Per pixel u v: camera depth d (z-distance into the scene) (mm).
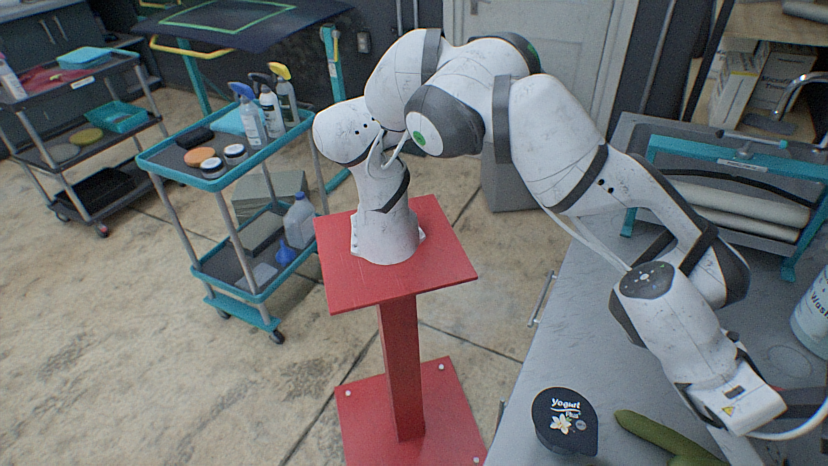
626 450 764
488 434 1694
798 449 755
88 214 2589
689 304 532
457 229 2595
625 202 575
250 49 2306
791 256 1033
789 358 885
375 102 751
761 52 1807
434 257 1096
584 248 1141
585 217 1234
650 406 821
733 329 941
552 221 2620
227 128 1774
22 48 3255
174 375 1933
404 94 683
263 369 1940
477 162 3128
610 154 564
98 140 2571
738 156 977
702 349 534
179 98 4125
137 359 2001
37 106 3428
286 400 1827
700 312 534
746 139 956
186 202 2889
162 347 2045
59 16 3399
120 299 2276
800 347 903
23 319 2198
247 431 1735
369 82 760
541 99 535
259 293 1845
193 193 2963
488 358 1941
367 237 1060
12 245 2626
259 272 1955
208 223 2718
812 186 1304
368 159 877
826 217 969
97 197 2739
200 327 2123
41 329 2148
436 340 2021
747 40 1857
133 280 2374
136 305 2241
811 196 1269
